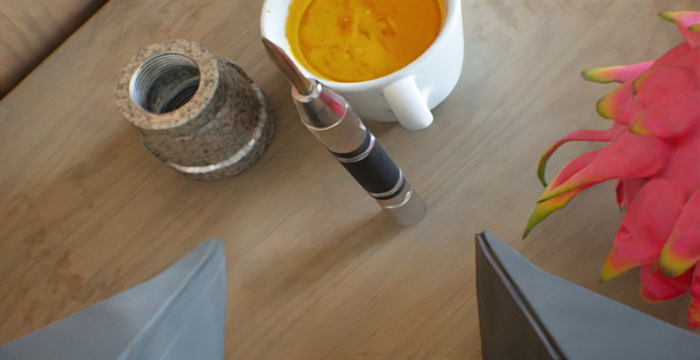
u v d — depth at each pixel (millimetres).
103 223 420
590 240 369
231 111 388
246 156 406
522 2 409
